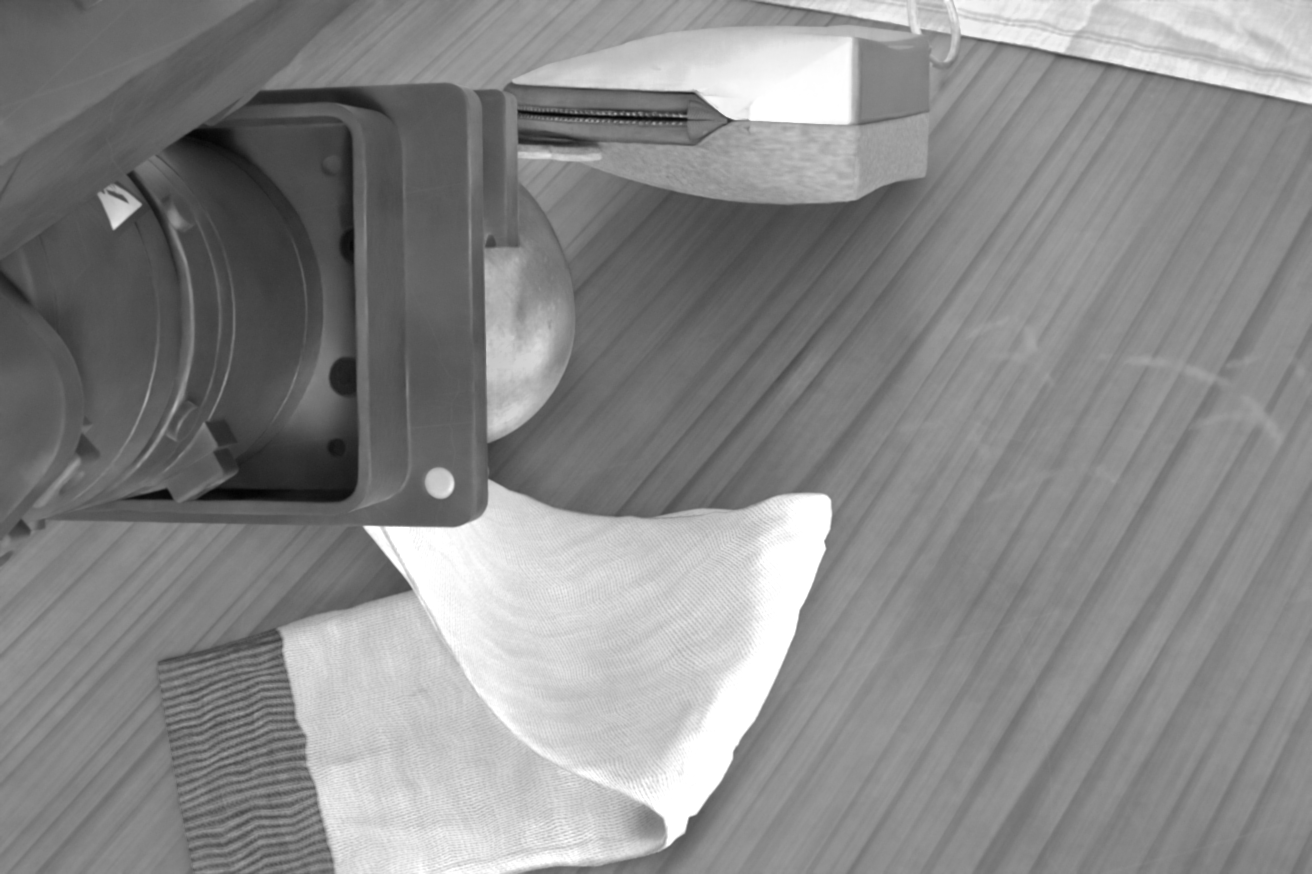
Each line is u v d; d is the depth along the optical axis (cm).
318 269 35.6
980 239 54.7
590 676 44.6
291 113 33.7
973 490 48.3
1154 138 57.0
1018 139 57.6
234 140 35.9
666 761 42.0
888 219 55.7
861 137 49.3
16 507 25.8
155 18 17.2
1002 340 51.8
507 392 48.8
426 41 64.7
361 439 33.8
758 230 56.0
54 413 25.6
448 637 42.0
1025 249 54.2
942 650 45.0
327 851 42.7
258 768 44.5
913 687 44.4
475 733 44.6
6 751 45.9
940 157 57.4
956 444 49.4
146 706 46.5
